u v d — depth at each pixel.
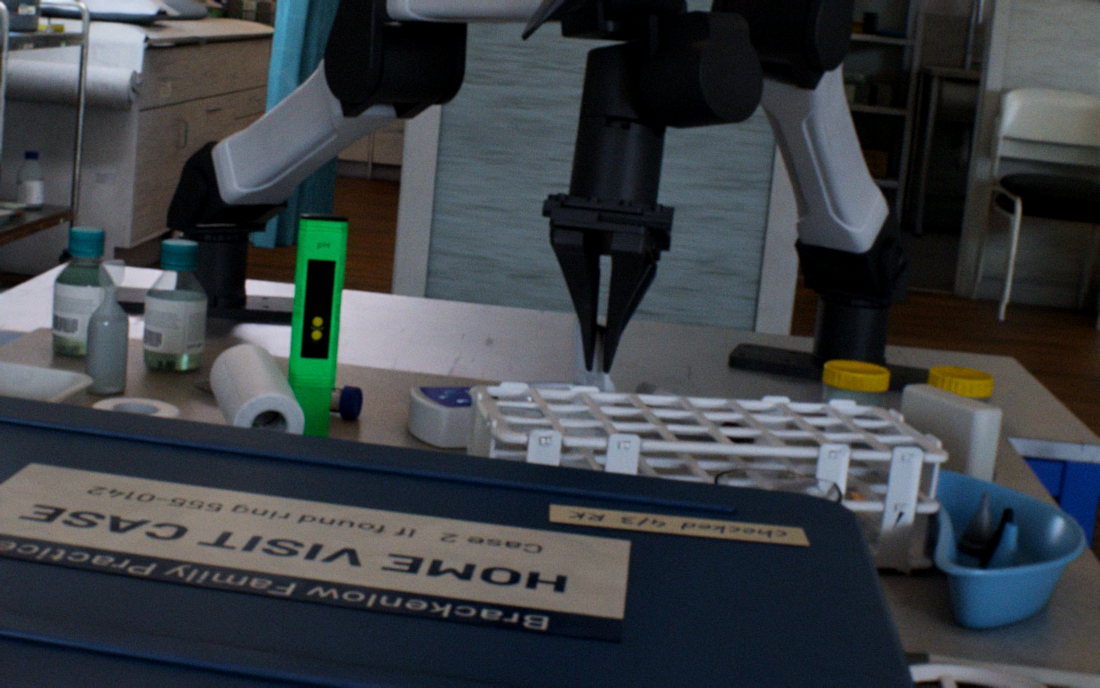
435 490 0.585
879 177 9.147
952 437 1.054
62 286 1.256
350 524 0.539
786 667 0.447
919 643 0.812
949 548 0.856
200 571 0.484
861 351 1.457
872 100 9.330
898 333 6.092
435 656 0.438
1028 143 6.849
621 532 0.554
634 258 1.059
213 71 6.573
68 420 0.622
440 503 0.570
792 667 0.448
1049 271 6.990
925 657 0.761
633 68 1.094
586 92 1.110
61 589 0.460
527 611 0.474
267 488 0.570
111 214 5.747
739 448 0.892
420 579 0.494
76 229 1.262
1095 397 5.245
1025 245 6.992
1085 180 6.582
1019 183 6.498
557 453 0.883
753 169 3.279
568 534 0.547
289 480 0.582
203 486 0.566
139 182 5.786
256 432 0.639
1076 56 6.862
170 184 6.159
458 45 1.317
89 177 5.742
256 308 1.526
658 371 1.451
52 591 0.458
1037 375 5.525
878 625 0.484
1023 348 5.991
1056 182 6.480
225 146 1.464
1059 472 1.312
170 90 6.030
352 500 0.565
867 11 9.380
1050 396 1.471
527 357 1.464
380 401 1.211
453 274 3.394
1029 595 0.841
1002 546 0.890
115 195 5.736
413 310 1.632
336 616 0.460
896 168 9.419
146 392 1.178
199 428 0.637
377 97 1.295
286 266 6.433
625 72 1.094
